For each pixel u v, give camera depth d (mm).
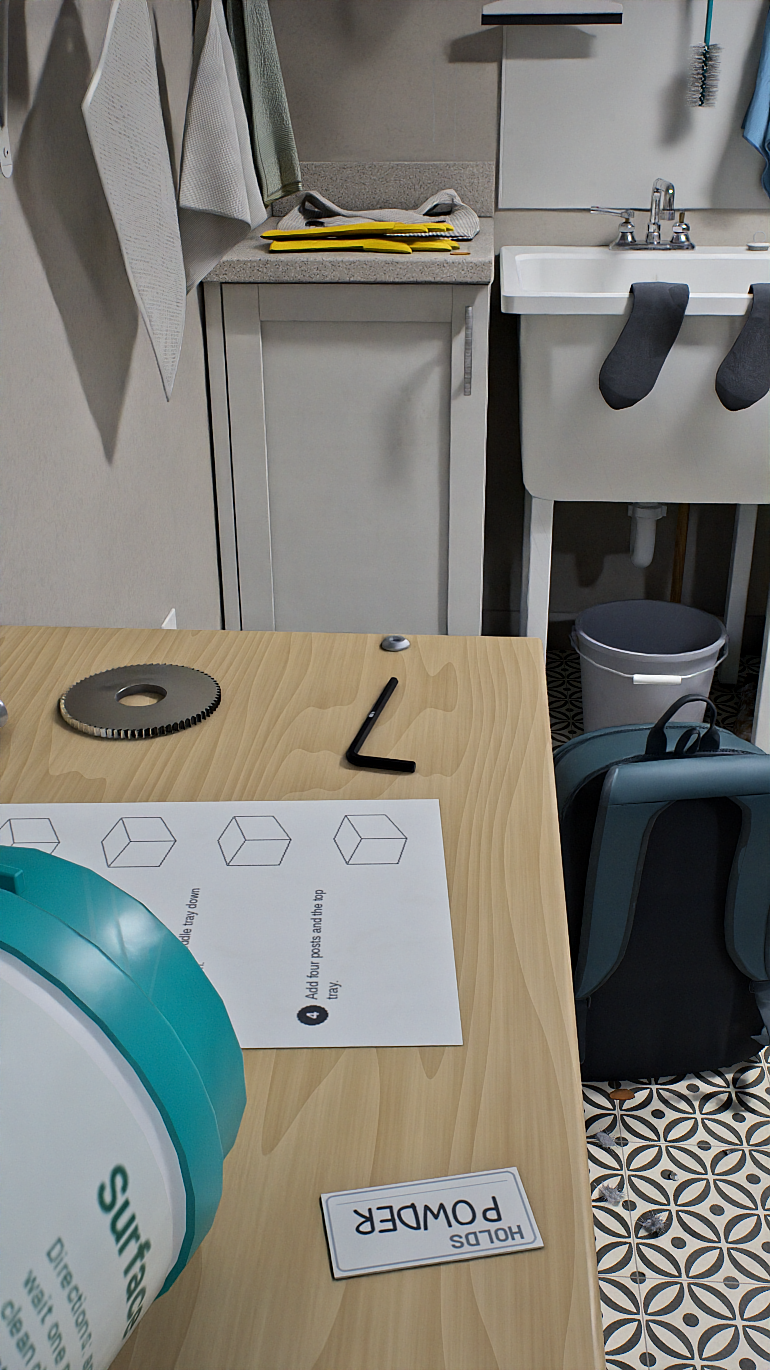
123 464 1645
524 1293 298
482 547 2218
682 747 1467
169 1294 298
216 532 2234
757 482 2140
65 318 1404
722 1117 1609
